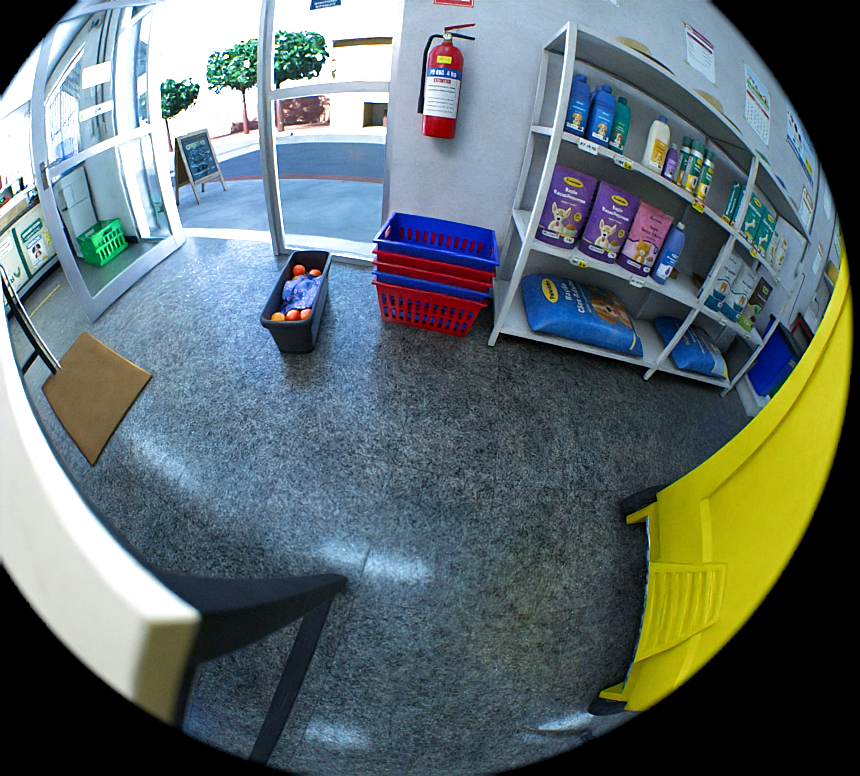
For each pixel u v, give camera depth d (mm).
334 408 929
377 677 315
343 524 653
